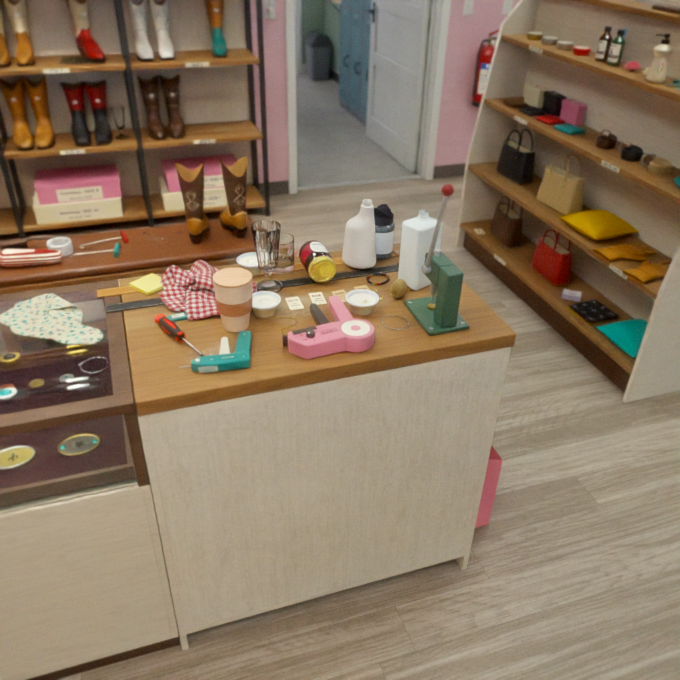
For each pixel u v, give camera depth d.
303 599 1.933
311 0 7.484
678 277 2.533
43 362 1.849
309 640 1.913
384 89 5.416
